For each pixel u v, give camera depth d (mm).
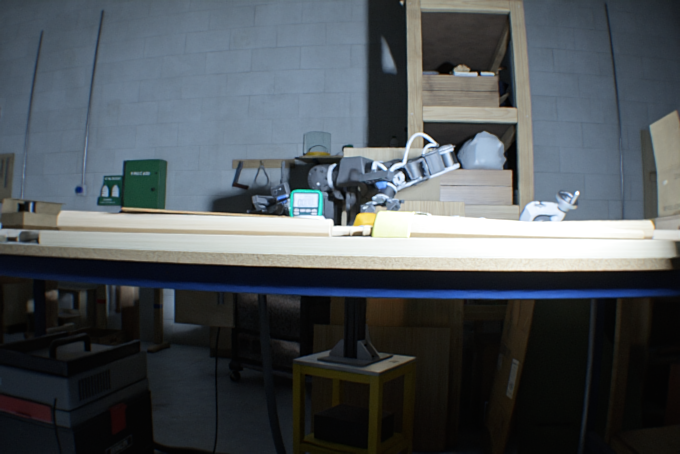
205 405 2901
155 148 4890
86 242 1057
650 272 872
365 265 926
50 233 1073
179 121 4873
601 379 2077
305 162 4657
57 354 1676
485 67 3632
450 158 1868
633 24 4378
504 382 2132
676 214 1356
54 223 2872
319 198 1795
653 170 4280
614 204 4334
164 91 4913
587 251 916
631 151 4334
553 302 2289
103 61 5030
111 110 4980
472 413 2771
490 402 2312
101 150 4969
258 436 2438
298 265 941
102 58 5034
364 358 2007
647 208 4272
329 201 2179
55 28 5150
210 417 2686
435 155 1849
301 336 3219
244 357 3494
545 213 1468
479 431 2521
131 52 4991
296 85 4747
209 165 4809
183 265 982
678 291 862
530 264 890
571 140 4413
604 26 4416
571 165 4403
